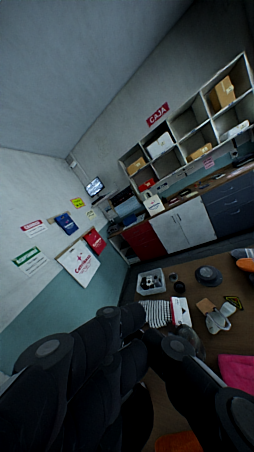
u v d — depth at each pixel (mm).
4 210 898
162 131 1410
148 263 1984
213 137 1156
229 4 862
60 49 734
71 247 1250
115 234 1870
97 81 1084
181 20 968
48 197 1331
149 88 1255
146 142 1517
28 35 606
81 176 2033
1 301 673
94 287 1316
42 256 995
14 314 694
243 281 331
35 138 1246
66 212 1455
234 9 867
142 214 1974
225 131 1240
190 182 1599
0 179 967
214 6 886
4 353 592
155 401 233
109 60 972
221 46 976
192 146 1395
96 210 2106
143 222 1624
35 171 1326
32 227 1030
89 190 2011
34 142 1284
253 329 242
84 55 840
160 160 1572
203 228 1421
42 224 1125
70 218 1426
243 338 240
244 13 863
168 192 1750
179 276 485
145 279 539
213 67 1050
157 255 1833
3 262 761
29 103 912
